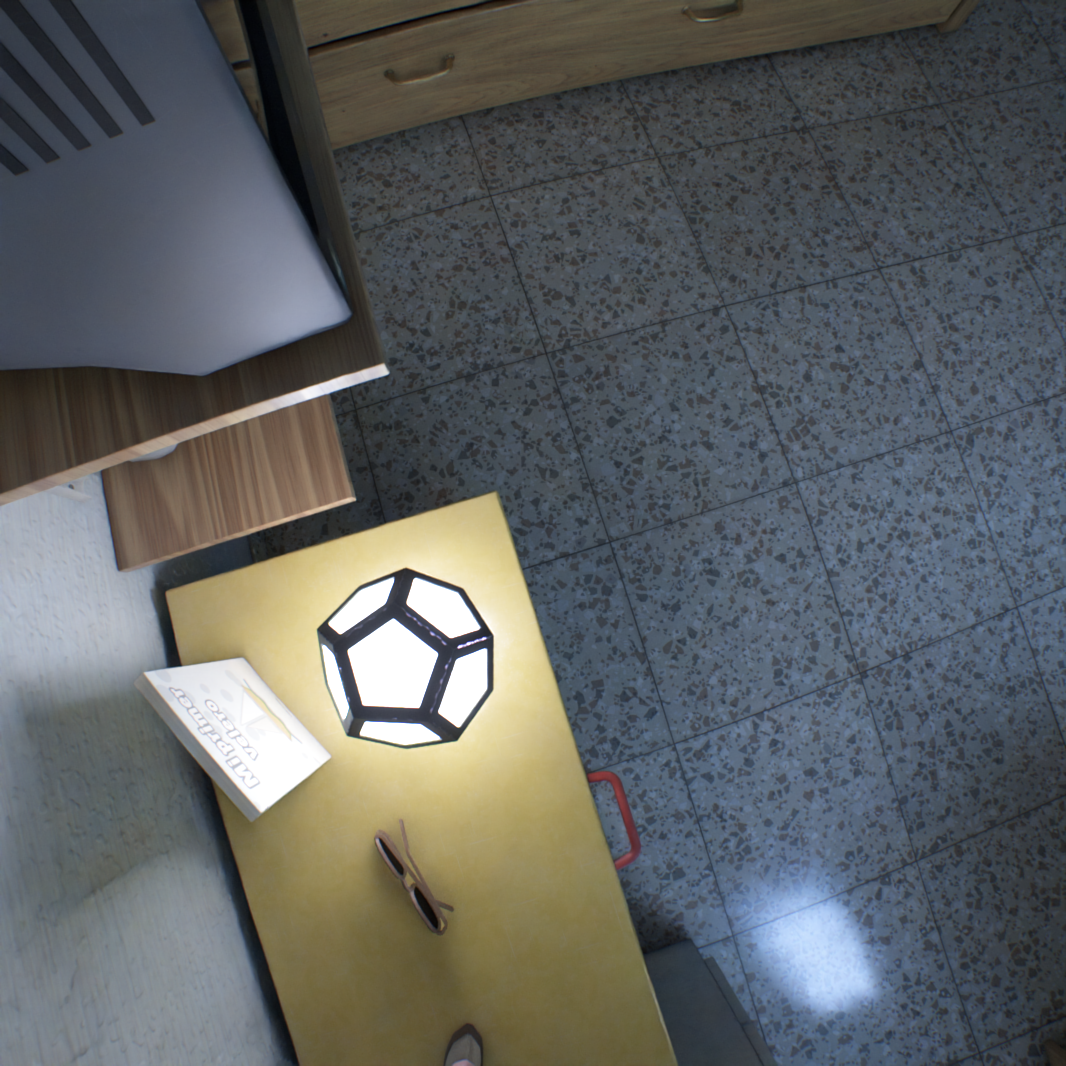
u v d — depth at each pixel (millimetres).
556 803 663
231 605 699
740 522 1168
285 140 315
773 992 1017
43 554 536
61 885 429
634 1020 619
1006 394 1214
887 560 1155
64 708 502
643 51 1232
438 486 1179
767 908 1045
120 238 223
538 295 1245
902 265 1264
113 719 566
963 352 1230
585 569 1153
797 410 1205
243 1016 588
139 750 591
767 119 1327
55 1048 375
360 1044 614
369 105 1178
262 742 563
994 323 1242
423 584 573
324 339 379
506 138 1313
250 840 653
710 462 1187
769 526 1166
